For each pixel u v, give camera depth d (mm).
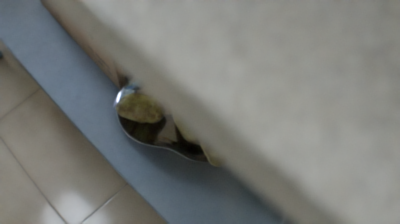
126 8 174
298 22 172
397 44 169
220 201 791
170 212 777
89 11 177
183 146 842
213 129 158
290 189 141
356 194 133
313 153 141
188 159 790
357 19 175
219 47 164
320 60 162
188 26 169
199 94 152
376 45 168
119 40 172
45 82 923
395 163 139
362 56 164
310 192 134
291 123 147
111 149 841
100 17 173
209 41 165
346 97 153
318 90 154
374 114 150
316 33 169
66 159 1020
